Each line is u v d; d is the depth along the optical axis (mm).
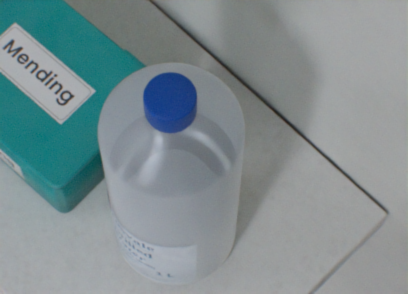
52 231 856
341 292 1088
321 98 820
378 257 951
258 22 812
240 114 691
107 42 855
